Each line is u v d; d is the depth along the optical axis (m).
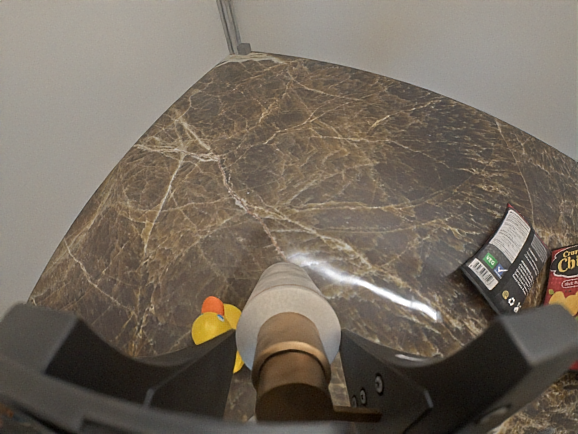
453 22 0.358
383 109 0.491
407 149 0.436
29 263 0.357
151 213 0.423
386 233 0.367
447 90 0.491
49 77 0.284
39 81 0.271
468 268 0.299
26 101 0.265
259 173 0.438
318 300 0.130
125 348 0.318
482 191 0.383
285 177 0.429
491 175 0.396
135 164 0.486
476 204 0.373
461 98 0.486
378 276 0.339
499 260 0.285
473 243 0.343
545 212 0.349
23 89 0.252
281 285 0.137
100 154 0.447
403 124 0.467
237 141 0.480
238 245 0.380
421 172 0.411
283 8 0.503
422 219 0.371
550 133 0.399
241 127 0.497
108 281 0.370
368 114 0.486
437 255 0.343
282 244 0.375
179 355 0.078
